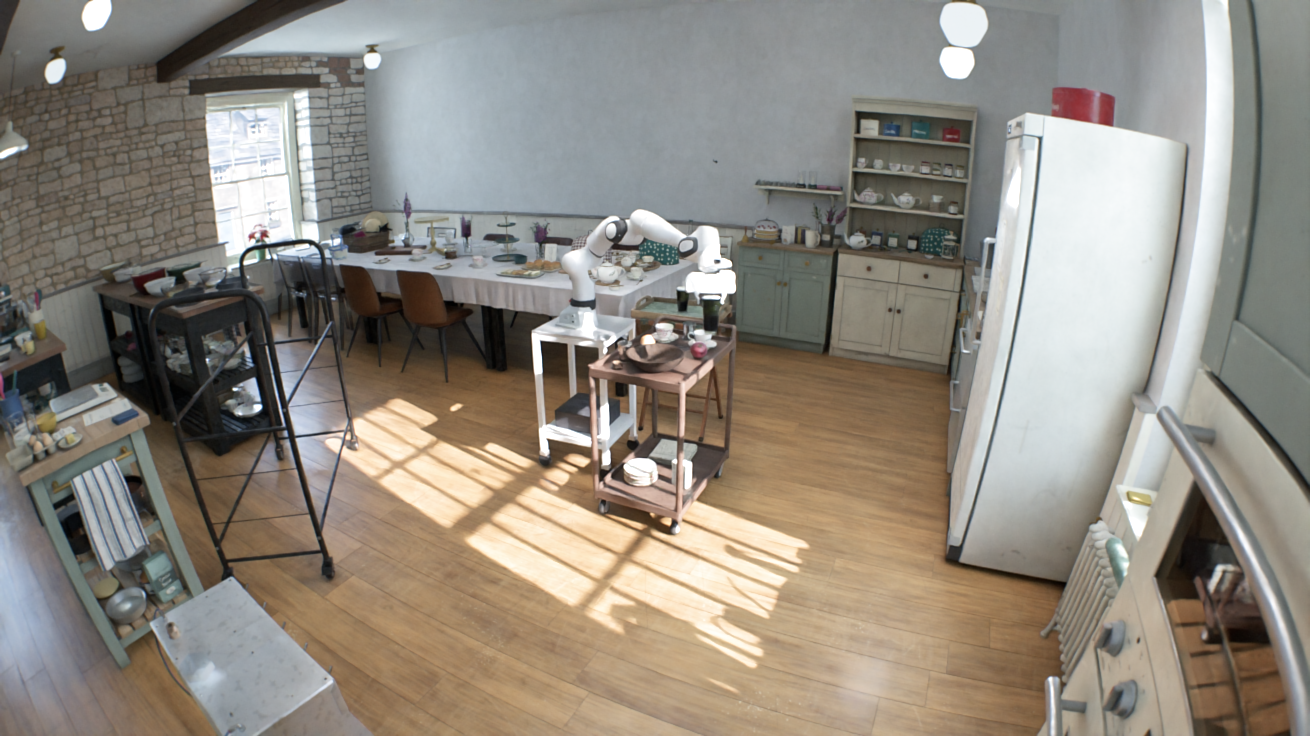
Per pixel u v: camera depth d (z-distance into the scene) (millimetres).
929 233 4483
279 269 5328
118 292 3426
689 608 2255
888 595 2279
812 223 5072
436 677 1875
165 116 4521
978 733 1602
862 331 4727
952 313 4350
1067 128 1704
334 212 6819
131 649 1697
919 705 1747
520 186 6240
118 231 4349
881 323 4637
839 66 4514
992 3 3718
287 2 3188
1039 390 2035
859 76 4474
